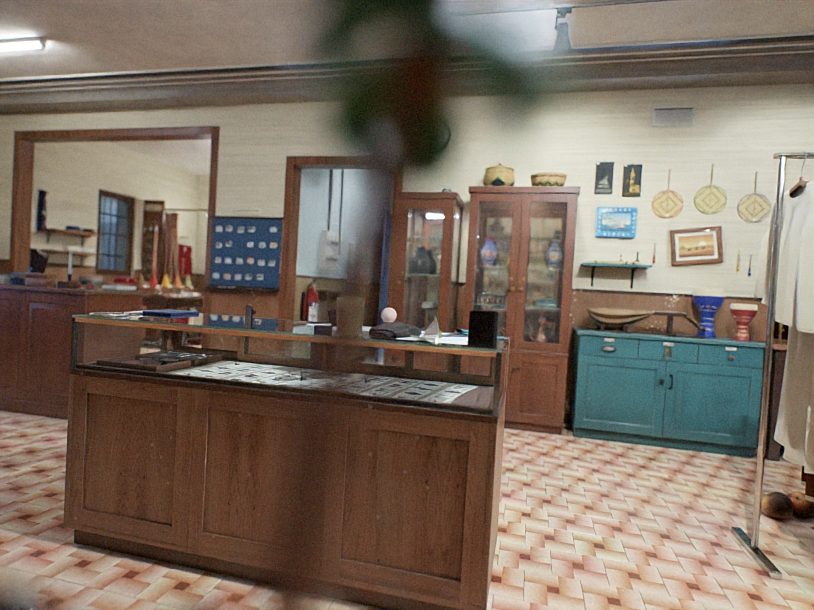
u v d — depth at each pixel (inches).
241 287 192.22
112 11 142.05
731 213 153.03
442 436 60.65
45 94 203.03
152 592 64.60
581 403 147.32
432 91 6.64
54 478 98.43
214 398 68.08
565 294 148.90
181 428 69.35
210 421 68.61
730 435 138.19
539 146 166.33
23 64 182.26
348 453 63.87
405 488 62.12
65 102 201.27
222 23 145.23
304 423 5.97
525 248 151.54
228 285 193.55
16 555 71.20
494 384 59.12
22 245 221.71
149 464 71.01
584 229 163.17
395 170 6.03
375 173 6.01
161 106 199.56
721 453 140.43
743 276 152.39
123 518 71.77
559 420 149.59
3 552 71.77
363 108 7.45
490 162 170.19
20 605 9.42
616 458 131.34
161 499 70.58
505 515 93.26
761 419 83.13
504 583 71.13
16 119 218.61
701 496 108.19
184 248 341.41
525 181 167.49
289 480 6.04
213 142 194.98
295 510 5.94
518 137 6.51
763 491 113.42
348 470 63.89
